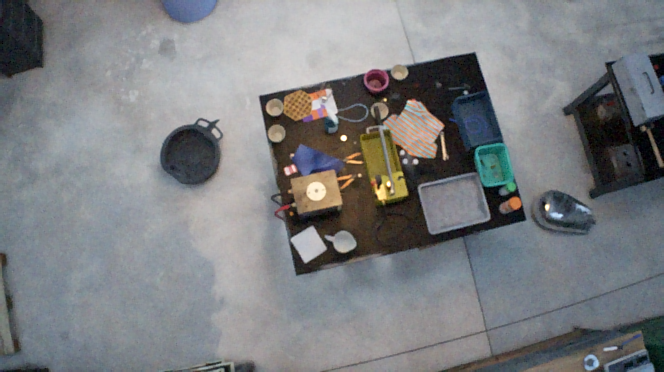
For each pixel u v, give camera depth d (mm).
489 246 3885
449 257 3870
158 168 4011
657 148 3133
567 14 4295
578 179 3990
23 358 3693
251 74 4168
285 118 3169
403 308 3794
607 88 4153
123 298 3804
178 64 4191
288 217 3046
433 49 4213
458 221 3035
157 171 4006
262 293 3818
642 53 3090
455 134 3148
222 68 4181
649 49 4237
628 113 3181
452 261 3863
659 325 3394
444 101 3191
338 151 3126
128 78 4169
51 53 4228
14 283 3818
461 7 4297
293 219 3044
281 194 2910
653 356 2931
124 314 3779
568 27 4268
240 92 4137
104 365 3697
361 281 3836
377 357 3721
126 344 3732
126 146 4049
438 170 3102
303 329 3764
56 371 3679
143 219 3929
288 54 4203
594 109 3881
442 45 4221
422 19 4270
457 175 3096
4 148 4051
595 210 3938
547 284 3822
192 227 3917
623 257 3859
